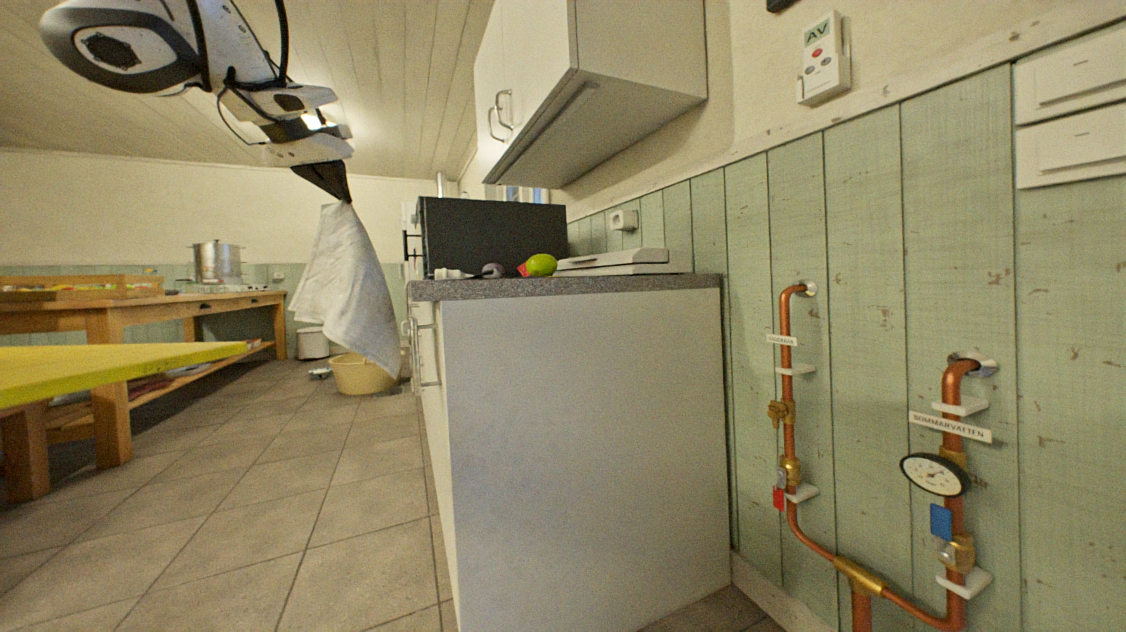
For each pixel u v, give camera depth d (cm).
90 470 133.4
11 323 125.3
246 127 246.0
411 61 178.4
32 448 115.1
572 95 73.1
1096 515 35.7
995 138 40.3
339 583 79.4
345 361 240.5
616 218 104.3
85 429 133.2
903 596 50.4
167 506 109.7
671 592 69.9
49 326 128.9
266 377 264.7
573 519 61.5
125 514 106.4
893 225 49.1
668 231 90.2
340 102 216.1
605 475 64.0
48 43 32.9
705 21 76.2
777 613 67.5
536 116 82.1
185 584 80.4
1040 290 38.1
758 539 71.4
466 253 95.0
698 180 80.4
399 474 124.3
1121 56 32.2
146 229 297.7
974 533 43.6
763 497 69.9
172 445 152.9
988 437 37.5
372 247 60.0
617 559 65.0
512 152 104.5
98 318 133.5
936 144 44.7
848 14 52.6
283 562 86.0
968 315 43.0
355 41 162.5
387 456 137.5
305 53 169.9
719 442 74.9
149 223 298.4
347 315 54.2
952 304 44.2
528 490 58.2
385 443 148.8
